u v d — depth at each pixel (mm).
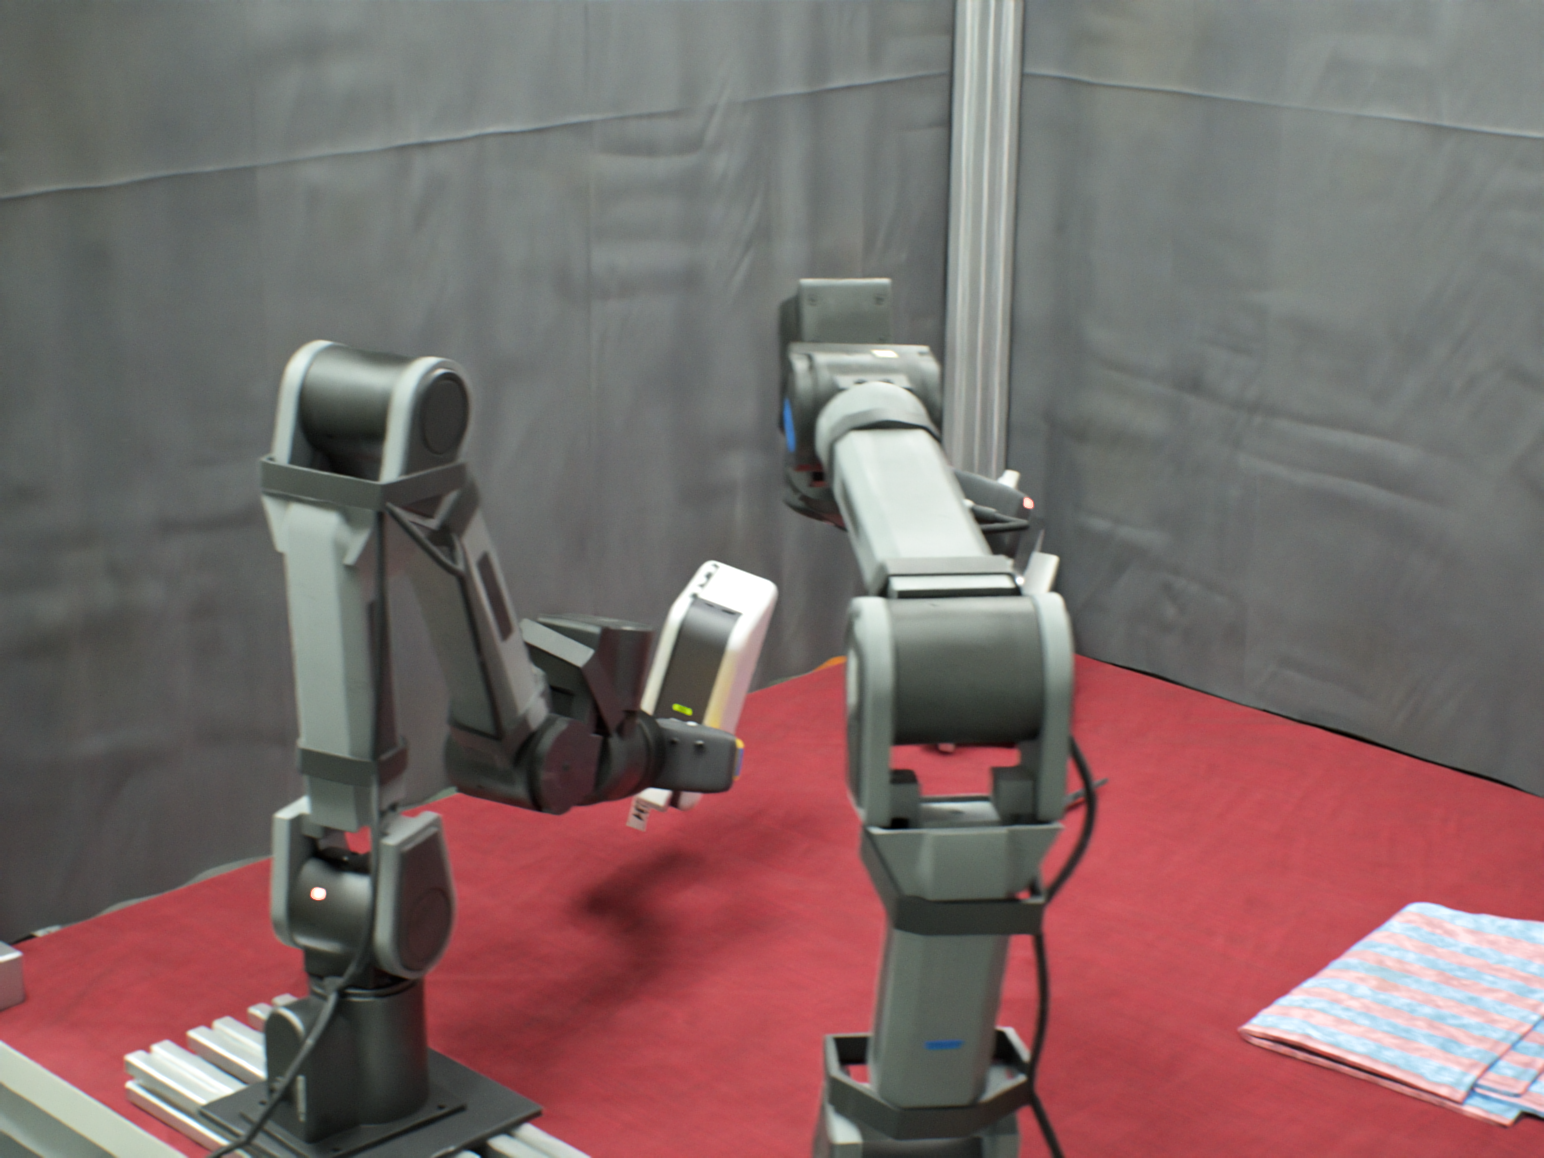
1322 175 2149
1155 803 2104
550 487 2111
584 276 2094
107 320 1801
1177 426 2303
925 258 2369
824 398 1330
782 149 2214
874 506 1201
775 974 1821
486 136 2001
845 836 2038
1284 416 2221
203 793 1955
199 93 1816
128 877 1920
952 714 1090
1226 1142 1620
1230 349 2245
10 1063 1726
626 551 2194
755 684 2326
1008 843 1101
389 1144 1538
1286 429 2223
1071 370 2364
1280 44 2149
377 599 1434
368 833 2037
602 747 1703
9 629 1808
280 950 1851
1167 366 2298
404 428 1432
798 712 2281
